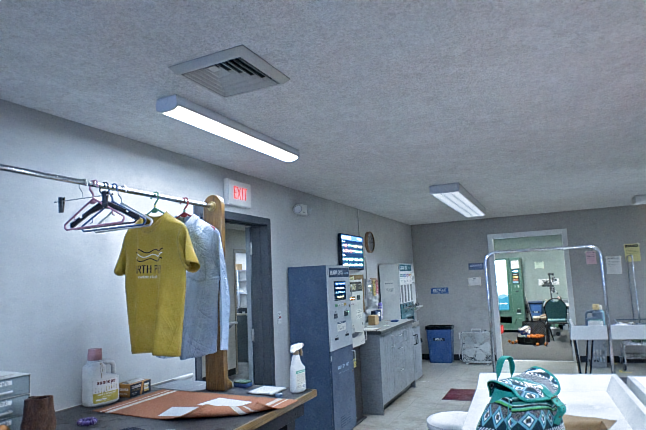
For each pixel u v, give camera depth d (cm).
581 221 774.0
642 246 732.8
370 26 178.2
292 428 255.6
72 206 257.6
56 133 252.6
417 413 524.0
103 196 198.7
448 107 269.5
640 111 287.5
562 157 401.9
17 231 228.3
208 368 274.3
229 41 184.6
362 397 535.7
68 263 252.0
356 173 431.5
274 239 447.2
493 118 291.9
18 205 229.9
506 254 1262.6
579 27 183.4
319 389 431.2
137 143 304.8
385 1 162.0
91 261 265.2
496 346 808.8
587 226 769.4
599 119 301.0
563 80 235.9
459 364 794.8
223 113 263.6
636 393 230.1
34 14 158.0
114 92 227.3
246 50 190.7
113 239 280.6
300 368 261.3
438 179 474.9
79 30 170.2
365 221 675.4
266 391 259.7
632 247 738.4
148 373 294.2
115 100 237.2
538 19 176.8
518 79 233.1
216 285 250.0
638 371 659.8
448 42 192.9
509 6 167.4
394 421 499.1
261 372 421.2
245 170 400.9
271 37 183.2
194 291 251.9
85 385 241.7
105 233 275.8
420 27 180.2
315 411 430.6
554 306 934.2
